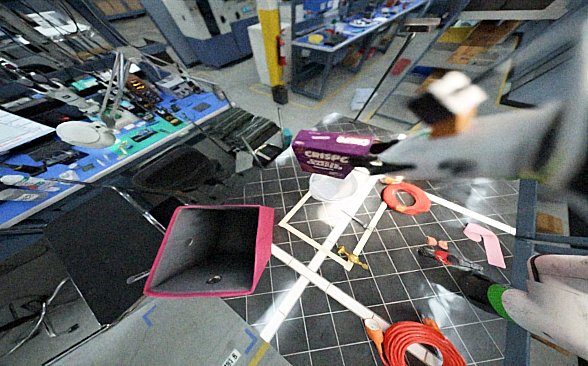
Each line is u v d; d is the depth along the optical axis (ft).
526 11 3.028
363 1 7.585
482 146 0.310
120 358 3.173
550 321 1.028
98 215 2.437
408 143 0.507
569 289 1.043
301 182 2.282
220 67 10.871
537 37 3.163
